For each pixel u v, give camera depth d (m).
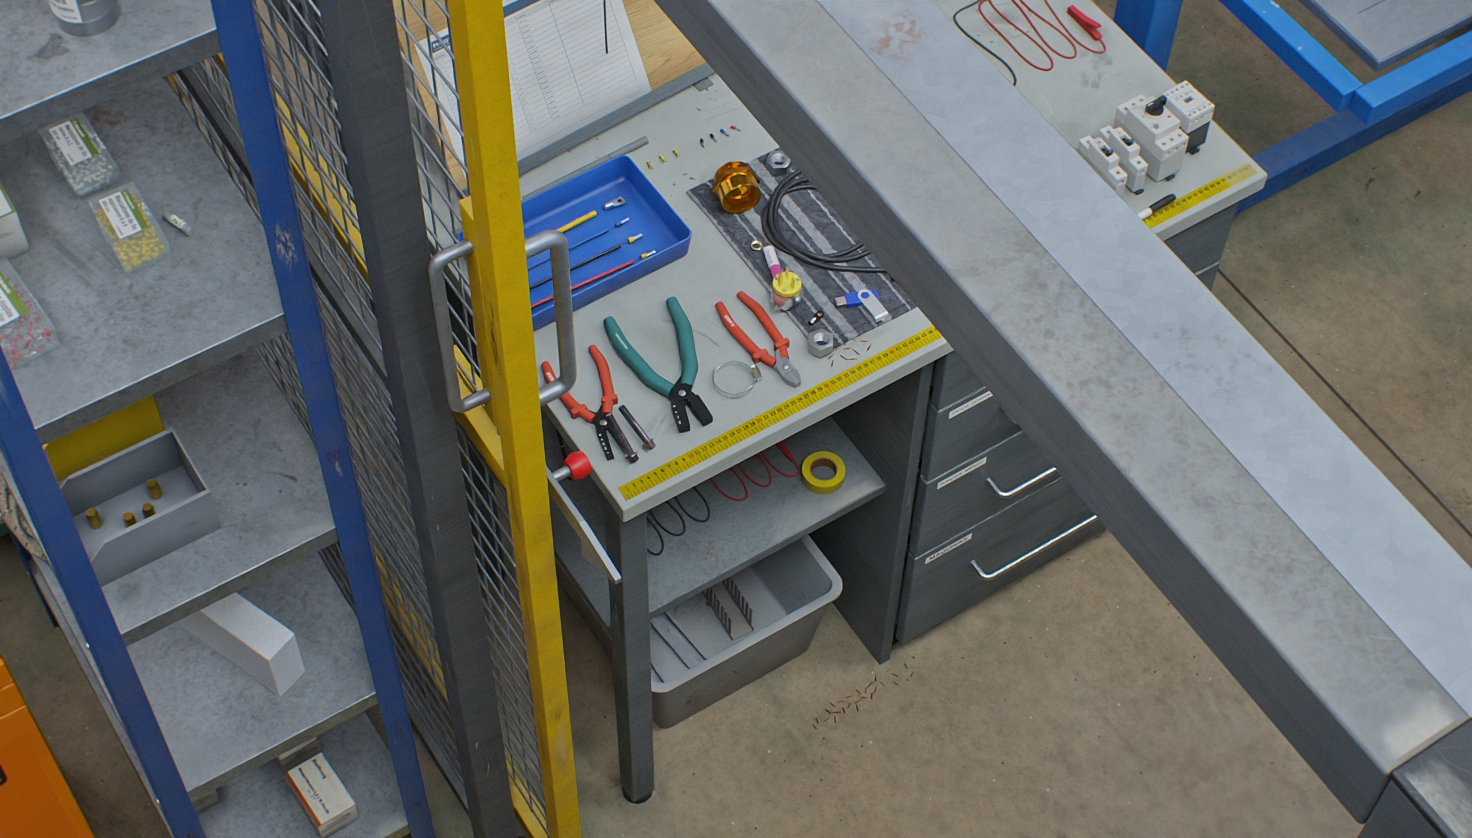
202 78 2.633
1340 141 3.992
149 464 2.571
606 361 2.785
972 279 1.062
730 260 2.897
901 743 3.473
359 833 3.204
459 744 2.970
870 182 1.097
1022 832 3.389
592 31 2.975
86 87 1.878
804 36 1.154
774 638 3.416
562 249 2.130
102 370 2.193
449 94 2.889
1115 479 1.009
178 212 2.313
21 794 2.974
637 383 2.778
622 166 2.955
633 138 3.017
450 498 2.459
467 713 2.843
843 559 3.482
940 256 1.070
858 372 2.795
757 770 3.441
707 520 3.147
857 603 3.516
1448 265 4.062
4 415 2.106
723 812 3.399
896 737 3.479
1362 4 3.168
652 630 3.577
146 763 2.690
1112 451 1.005
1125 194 2.978
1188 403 1.071
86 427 2.552
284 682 2.868
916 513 3.200
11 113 1.852
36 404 2.167
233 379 2.683
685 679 3.305
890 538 3.270
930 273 1.082
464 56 1.863
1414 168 4.199
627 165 2.951
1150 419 1.016
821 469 3.204
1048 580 3.652
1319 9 3.167
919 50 1.205
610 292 2.852
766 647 3.429
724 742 3.468
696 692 3.409
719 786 3.424
